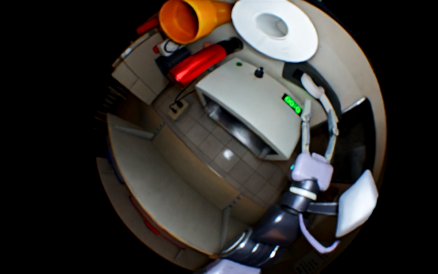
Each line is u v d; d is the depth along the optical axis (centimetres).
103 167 24.7
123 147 25.5
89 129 65.7
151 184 26.3
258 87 20.2
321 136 31.6
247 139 34.9
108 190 18.9
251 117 19.0
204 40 22.4
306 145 8.2
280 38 5.2
